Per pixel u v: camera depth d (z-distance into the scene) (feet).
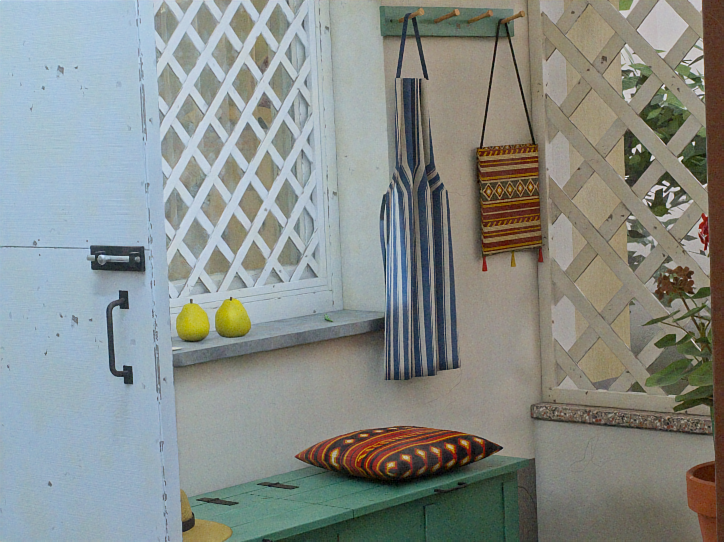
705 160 28.709
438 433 14.762
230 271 15.377
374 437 14.661
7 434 11.293
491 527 14.878
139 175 10.249
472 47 16.764
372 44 15.899
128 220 10.347
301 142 15.995
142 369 10.390
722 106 5.363
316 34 16.078
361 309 16.281
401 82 15.772
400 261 15.764
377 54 15.872
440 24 16.306
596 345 18.408
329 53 16.198
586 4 17.001
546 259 17.519
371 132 16.004
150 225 10.251
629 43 16.703
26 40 10.802
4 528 11.408
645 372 16.931
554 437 17.483
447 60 16.493
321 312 16.201
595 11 18.257
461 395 16.764
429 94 16.311
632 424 16.815
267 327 15.281
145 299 10.315
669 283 6.271
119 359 10.515
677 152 16.504
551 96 17.719
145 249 10.294
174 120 14.886
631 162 28.930
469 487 14.644
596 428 17.147
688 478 6.416
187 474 14.187
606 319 17.193
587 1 16.967
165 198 14.800
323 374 15.342
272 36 15.724
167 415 10.379
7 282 11.145
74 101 10.563
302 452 14.813
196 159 15.083
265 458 14.839
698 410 16.551
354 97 16.096
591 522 17.288
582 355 17.415
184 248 15.005
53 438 10.992
